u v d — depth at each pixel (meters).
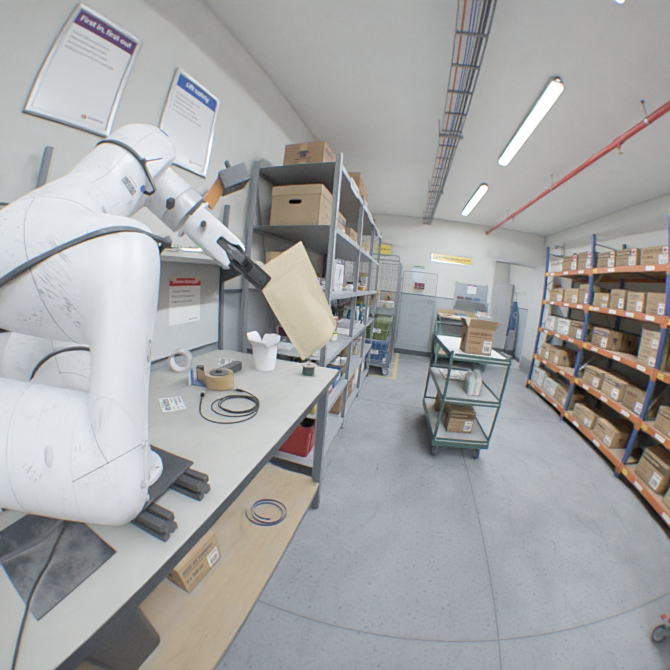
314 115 1.838
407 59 1.072
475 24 0.672
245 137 1.308
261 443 0.628
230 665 0.458
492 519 1.256
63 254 0.093
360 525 1.288
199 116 0.933
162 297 0.975
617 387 1.634
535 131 1.407
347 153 2.547
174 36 0.599
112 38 0.379
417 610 0.753
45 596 0.113
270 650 0.556
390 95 1.473
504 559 0.948
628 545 0.690
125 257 0.116
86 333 0.112
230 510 1.068
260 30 0.879
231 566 0.770
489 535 1.136
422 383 3.688
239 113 1.191
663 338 1.087
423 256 4.930
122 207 0.196
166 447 0.539
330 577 0.944
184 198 0.352
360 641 0.622
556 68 0.728
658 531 0.637
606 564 0.657
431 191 3.007
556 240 3.732
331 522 1.302
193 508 0.386
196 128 0.944
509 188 2.628
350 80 1.353
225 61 0.933
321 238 1.860
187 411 0.723
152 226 0.888
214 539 0.767
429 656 0.524
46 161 0.386
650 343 1.259
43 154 0.376
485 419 2.614
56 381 0.161
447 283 4.886
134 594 0.194
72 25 0.222
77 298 0.101
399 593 0.851
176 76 0.713
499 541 1.077
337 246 2.229
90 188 0.145
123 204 0.197
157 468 0.403
